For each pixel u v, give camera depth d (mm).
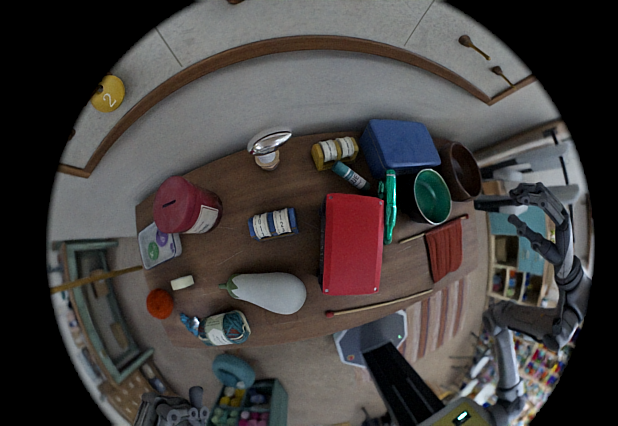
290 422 1227
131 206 260
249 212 297
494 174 320
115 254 849
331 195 241
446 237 341
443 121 262
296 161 299
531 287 695
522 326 121
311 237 314
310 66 128
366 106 237
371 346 923
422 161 250
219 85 115
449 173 256
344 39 74
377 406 1335
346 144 253
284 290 240
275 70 124
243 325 274
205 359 1064
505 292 1036
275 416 750
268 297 239
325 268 248
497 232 1123
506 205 292
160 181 258
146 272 271
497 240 1185
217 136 225
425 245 344
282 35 63
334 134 302
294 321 322
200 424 59
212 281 298
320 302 325
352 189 315
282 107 210
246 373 842
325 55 110
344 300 330
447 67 83
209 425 507
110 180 120
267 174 295
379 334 921
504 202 296
